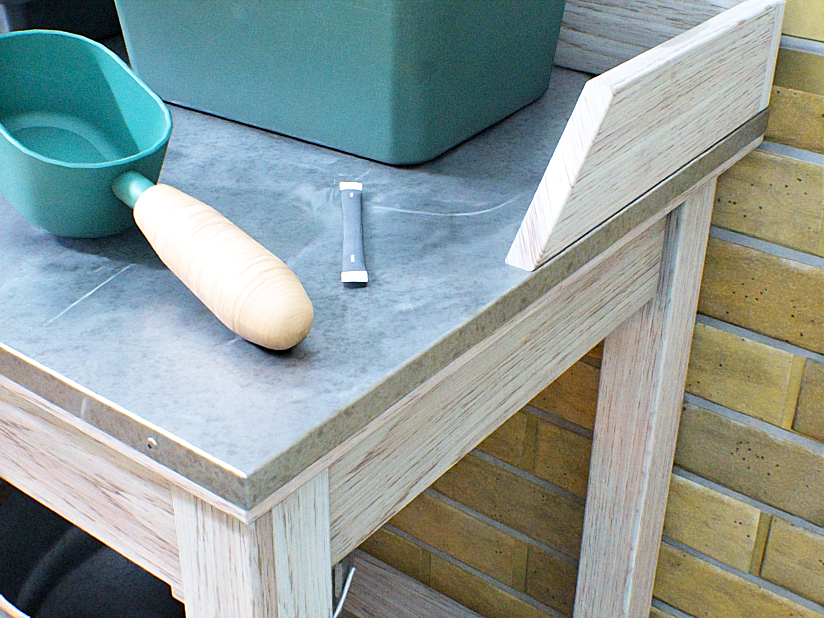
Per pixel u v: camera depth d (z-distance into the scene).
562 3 0.743
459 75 0.662
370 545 1.267
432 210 0.620
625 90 0.580
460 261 0.569
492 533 1.136
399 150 0.661
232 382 0.472
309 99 0.679
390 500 0.581
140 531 0.538
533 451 1.058
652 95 0.609
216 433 0.441
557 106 0.765
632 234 0.646
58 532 0.948
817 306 0.823
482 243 0.586
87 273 0.552
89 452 0.538
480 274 0.557
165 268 0.558
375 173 0.663
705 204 0.785
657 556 0.956
